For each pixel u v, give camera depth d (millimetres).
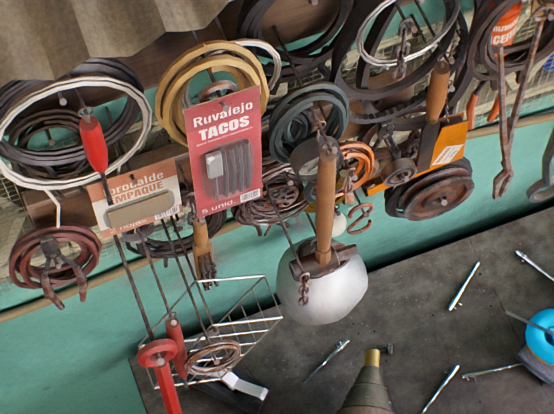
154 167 1577
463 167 1982
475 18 1459
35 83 1375
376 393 2142
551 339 2227
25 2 1253
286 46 1648
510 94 2021
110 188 1582
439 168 1951
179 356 1778
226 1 1262
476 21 1463
